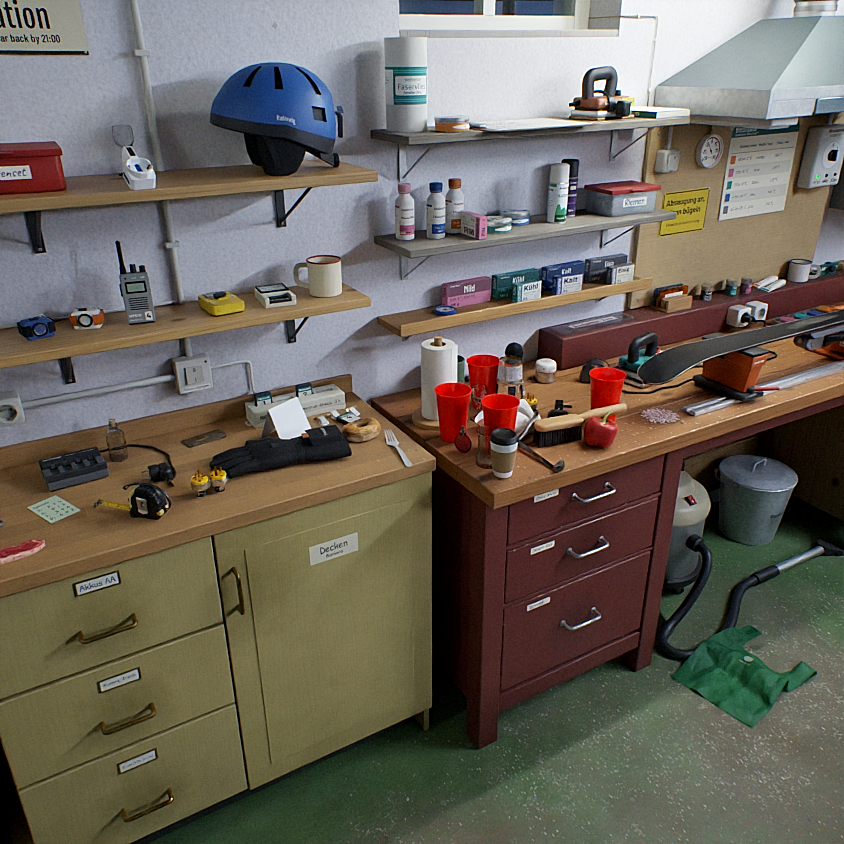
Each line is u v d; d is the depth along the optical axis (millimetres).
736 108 2091
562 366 2379
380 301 2112
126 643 1587
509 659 2070
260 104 1548
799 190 2781
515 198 2207
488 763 2109
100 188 1480
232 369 1969
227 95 1567
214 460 1746
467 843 1900
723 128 2481
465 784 2050
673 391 2235
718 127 2469
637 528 2137
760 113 2034
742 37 2309
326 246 1971
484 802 2001
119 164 1664
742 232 2715
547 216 2151
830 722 2236
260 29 1704
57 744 1596
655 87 2309
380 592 1888
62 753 1610
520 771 2085
